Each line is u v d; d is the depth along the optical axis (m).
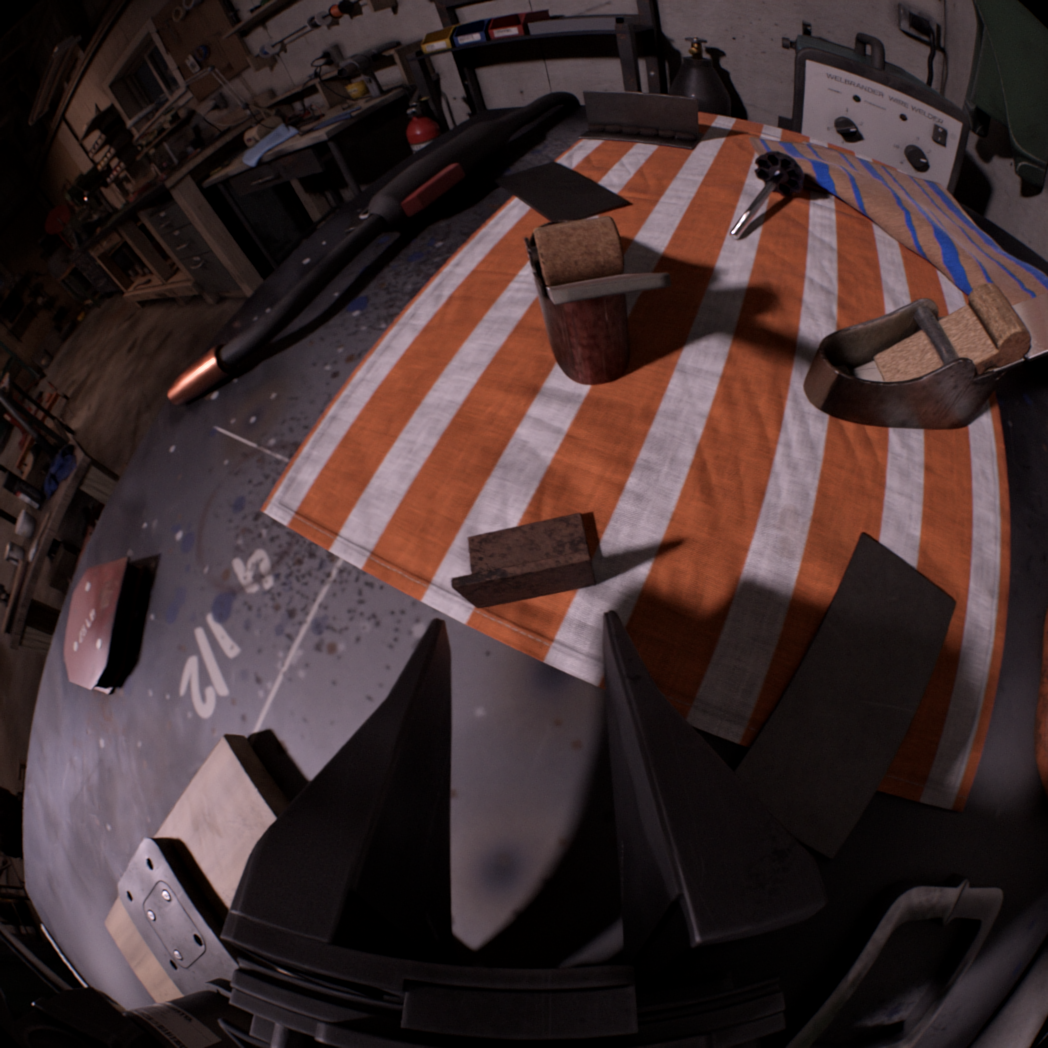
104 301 3.522
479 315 0.211
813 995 0.073
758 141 0.258
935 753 0.099
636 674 0.088
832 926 0.086
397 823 0.069
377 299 0.240
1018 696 0.095
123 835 0.139
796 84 0.321
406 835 0.072
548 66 0.940
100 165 1.486
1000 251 0.148
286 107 1.255
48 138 1.110
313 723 0.149
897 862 0.089
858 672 0.117
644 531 0.153
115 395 2.060
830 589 0.131
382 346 0.217
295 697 0.155
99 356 2.566
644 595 0.144
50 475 0.934
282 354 0.240
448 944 0.083
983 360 0.103
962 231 0.173
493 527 0.164
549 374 0.187
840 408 0.148
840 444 0.150
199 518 0.203
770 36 0.548
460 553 0.163
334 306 0.248
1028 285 0.121
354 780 0.068
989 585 0.114
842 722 0.113
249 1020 0.068
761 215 0.214
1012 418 0.135
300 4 0.692
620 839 0.091
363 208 0.310
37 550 0.863
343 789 0.066
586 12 0.695
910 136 0.279
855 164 0.228
